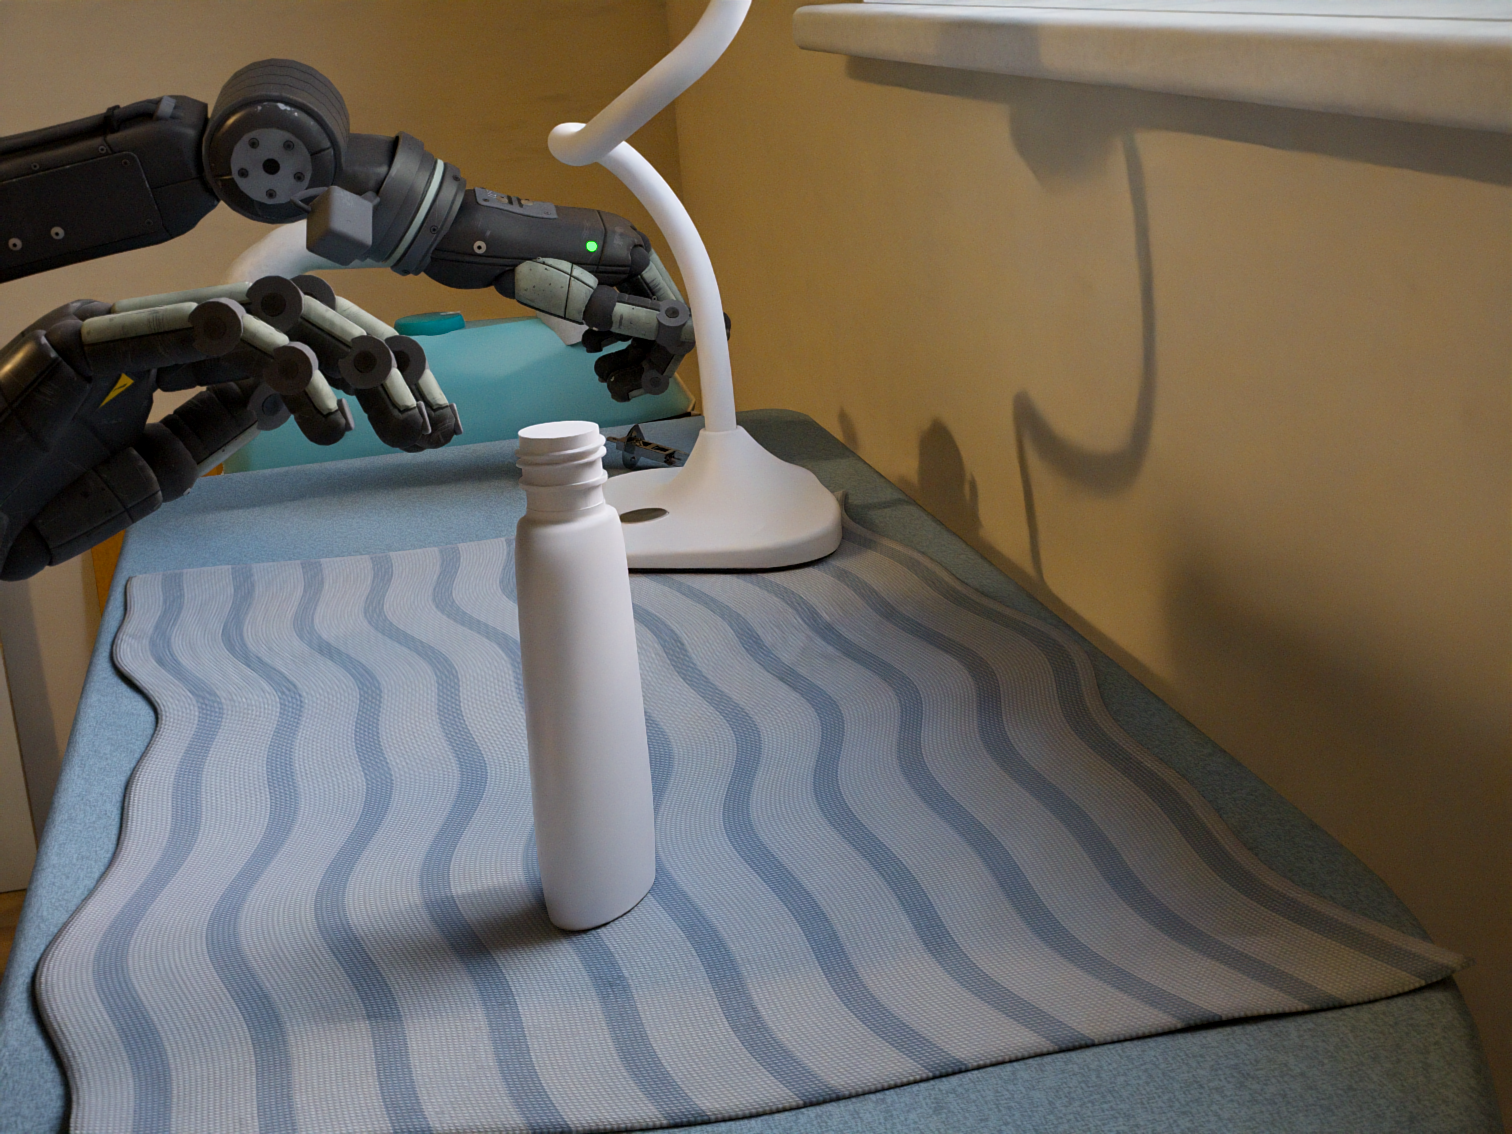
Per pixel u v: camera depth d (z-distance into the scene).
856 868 0.642
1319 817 0.797
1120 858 0.633
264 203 1.065
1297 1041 0.526
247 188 1.059
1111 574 0.981
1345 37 0.628
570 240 1.096
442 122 1.899
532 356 1.305
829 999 0.564
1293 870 0.618
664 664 0.842
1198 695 0.897
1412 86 0.589
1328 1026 0.531
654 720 0.781
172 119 1.059
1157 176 0.867
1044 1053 0.529
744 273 1.724
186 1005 0.591
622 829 0.617
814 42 1.247
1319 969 0.557
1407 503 0.699
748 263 1.703
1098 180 0.932
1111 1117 0.499
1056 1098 0.509
